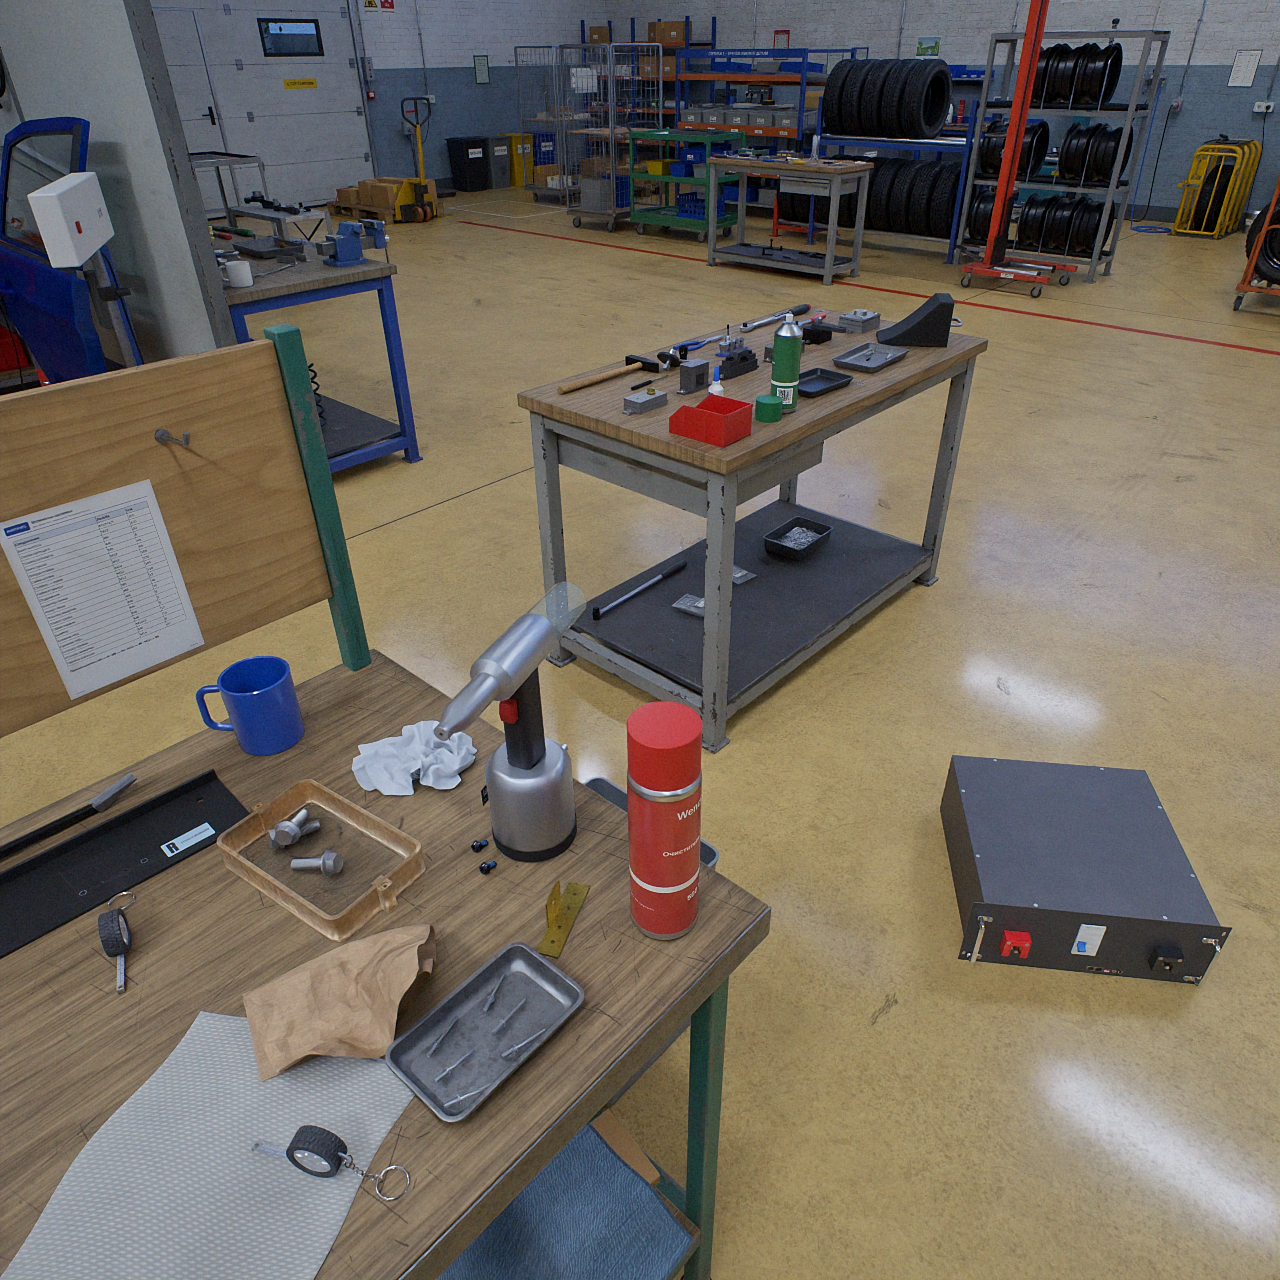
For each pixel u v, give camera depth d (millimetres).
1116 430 4472
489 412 4765
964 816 1990
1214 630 2931
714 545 2116
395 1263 634
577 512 3719
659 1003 805
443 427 4578
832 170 6840
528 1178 714
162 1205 666
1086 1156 1542
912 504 3761
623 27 13353
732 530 2109
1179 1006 1782
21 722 946
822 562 3047
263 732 1073
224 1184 678
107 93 3093
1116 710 2580
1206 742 2458
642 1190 1190
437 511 3737
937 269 7785
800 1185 1506
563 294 7083
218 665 2804
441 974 832
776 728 2523
